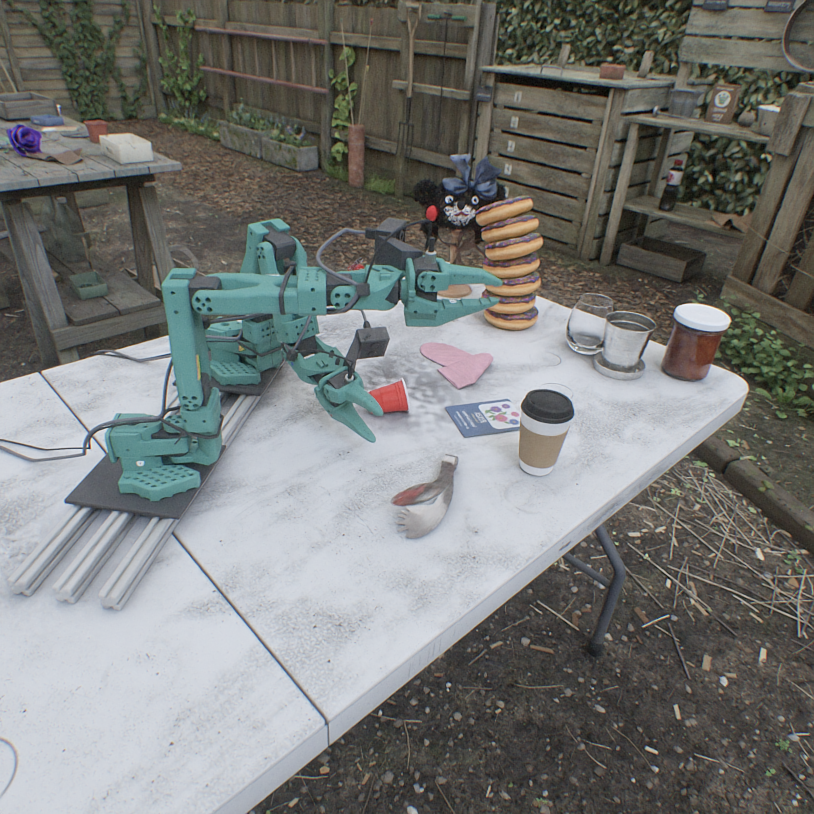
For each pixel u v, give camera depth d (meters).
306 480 0.787
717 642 1.489
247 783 0.483
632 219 3.866
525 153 3.843
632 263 3.659
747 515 1.877
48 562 0.637
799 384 2.429
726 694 1.374
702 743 1.277
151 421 0.691
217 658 0.569
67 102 6.804
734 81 4.162
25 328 2.694
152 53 7.005
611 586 1.324
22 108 2.590
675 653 1.457
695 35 3.281
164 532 0.679
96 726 0.512
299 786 1.175
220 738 0.508
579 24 4.781
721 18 3.150
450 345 1.112
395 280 0.628
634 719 1.315
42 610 0.605
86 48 6.706
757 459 2.122
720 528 1.822
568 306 3.184
